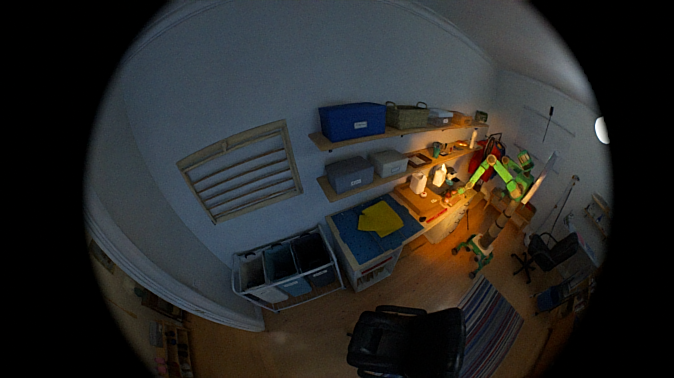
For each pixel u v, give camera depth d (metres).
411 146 1.422
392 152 1.171
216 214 0.880
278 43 0.529
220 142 0.685
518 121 1.444
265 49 0.521
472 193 1.545
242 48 0.456
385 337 0.871
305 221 1.371
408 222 1.303
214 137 0.662
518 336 0.600
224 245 1.090
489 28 0.420
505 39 0.427
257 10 0.335
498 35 0.439
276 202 1.102
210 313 0.637
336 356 1.042
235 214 0.982
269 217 1.168
